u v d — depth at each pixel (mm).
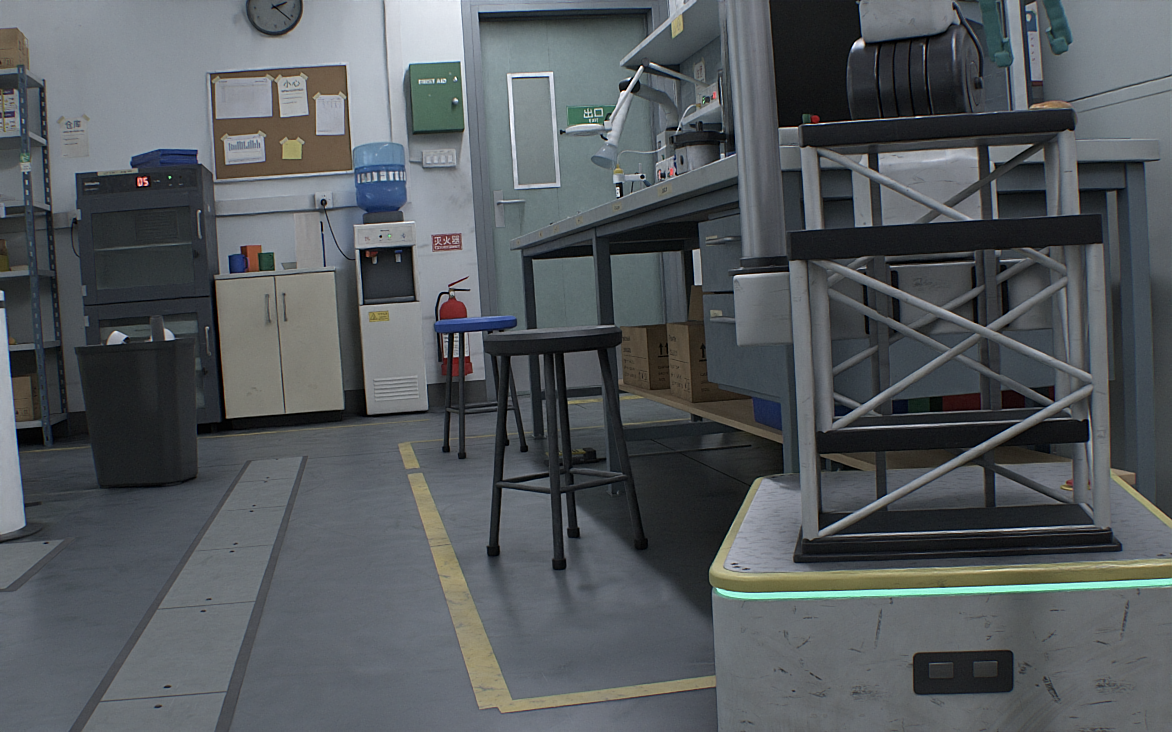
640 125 6956
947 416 1341
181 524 3431
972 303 1376
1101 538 1221
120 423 4192
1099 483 1220
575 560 2686
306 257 6118
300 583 2617
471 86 6620
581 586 2447
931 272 1383
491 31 6780
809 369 1278
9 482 3328
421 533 3104
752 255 1459
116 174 5828
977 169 1464
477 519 3251
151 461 4196
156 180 5863
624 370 4776
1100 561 1180
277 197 6464
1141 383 2085
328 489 3934
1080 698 1183
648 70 4945
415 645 2096
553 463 2614
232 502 3770
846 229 1253
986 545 1248
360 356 6618
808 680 1243
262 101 6429
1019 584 1186
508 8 6626
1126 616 1166
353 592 2510
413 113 6465
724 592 1276
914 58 1465
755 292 1387
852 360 1396
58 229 6299
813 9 2232
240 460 4830
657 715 1675
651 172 6984
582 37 6868
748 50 1435
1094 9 2317
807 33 2240
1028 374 2098
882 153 1501
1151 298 2235
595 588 2423
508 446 4743
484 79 6791
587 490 3601
